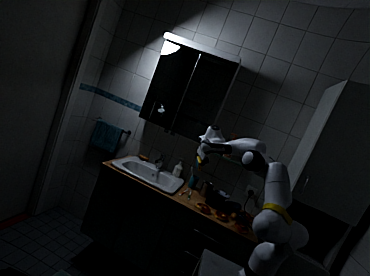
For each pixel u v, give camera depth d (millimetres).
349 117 1295
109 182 1607
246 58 1738
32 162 1864
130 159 1847
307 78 1634
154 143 1980
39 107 1709
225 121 1806
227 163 1820
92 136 2043
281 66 1676
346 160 1311
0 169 1630
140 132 2009
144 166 1855
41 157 1935
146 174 1852
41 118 1768
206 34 1808
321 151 1343
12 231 1800
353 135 1295
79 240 1961
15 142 1642
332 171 1333
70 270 1648
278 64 1680
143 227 1556
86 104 2071
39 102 1690
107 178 1610
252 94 1741
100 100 2097
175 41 1674
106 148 2020
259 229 833
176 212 1486
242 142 1197
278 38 1670
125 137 2051
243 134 1775
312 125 1546
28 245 1724
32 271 1558
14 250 1660
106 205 1624
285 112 1686
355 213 1316
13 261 1590
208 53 1623
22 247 1696
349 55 1561
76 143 2167
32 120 1698
